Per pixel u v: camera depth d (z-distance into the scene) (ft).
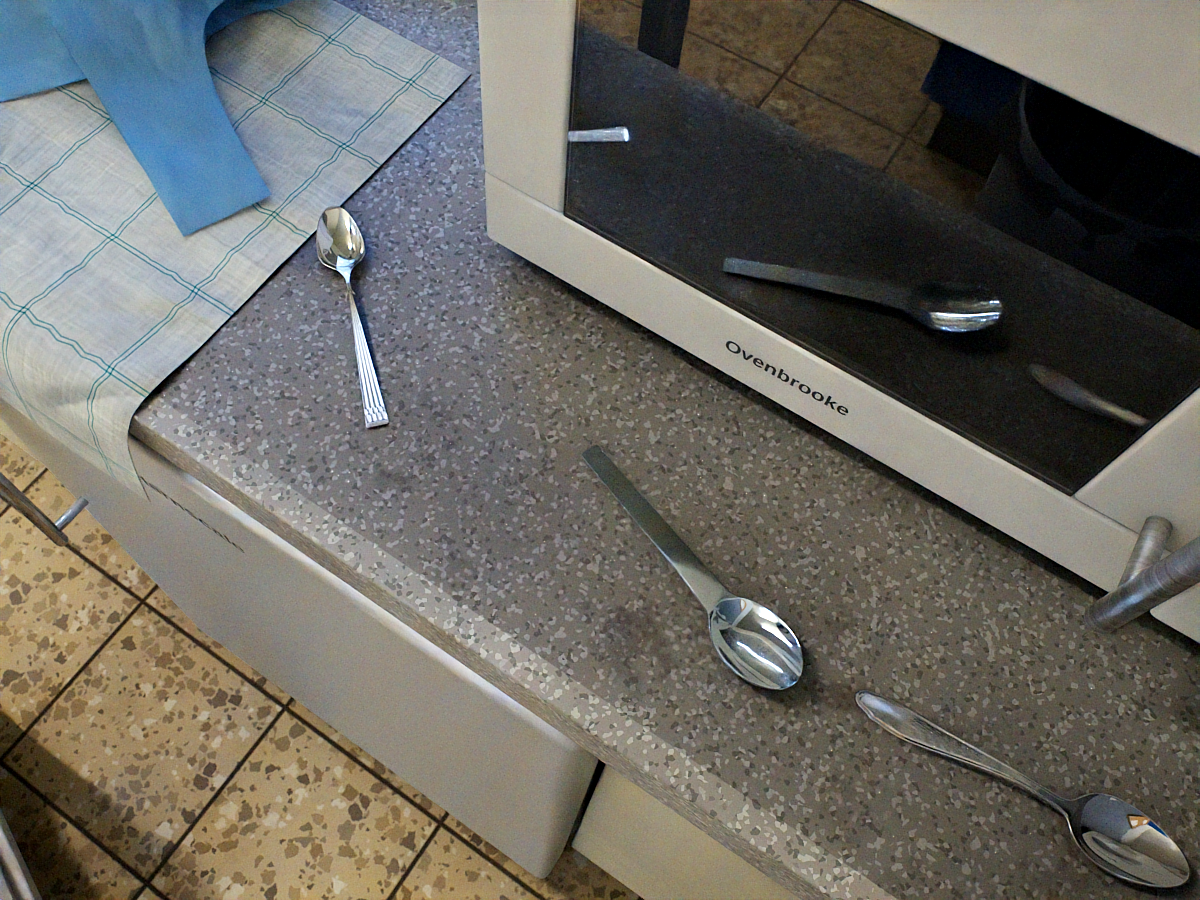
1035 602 1.489
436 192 1.798
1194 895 1.315
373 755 4.010
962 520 1.544
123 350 1.615
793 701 1.411
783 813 1.343
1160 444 1.176
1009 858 1.328
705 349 1.569
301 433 1.573
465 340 1.660
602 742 1.390
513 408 1.606
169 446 1.590
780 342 1.447
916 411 1.393
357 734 3.688
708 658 1.434
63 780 4.156
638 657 1.430
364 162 1.817
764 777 1.364
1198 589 1.331
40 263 1.691
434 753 2.695
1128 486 1.259
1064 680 1.438
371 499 1.527
